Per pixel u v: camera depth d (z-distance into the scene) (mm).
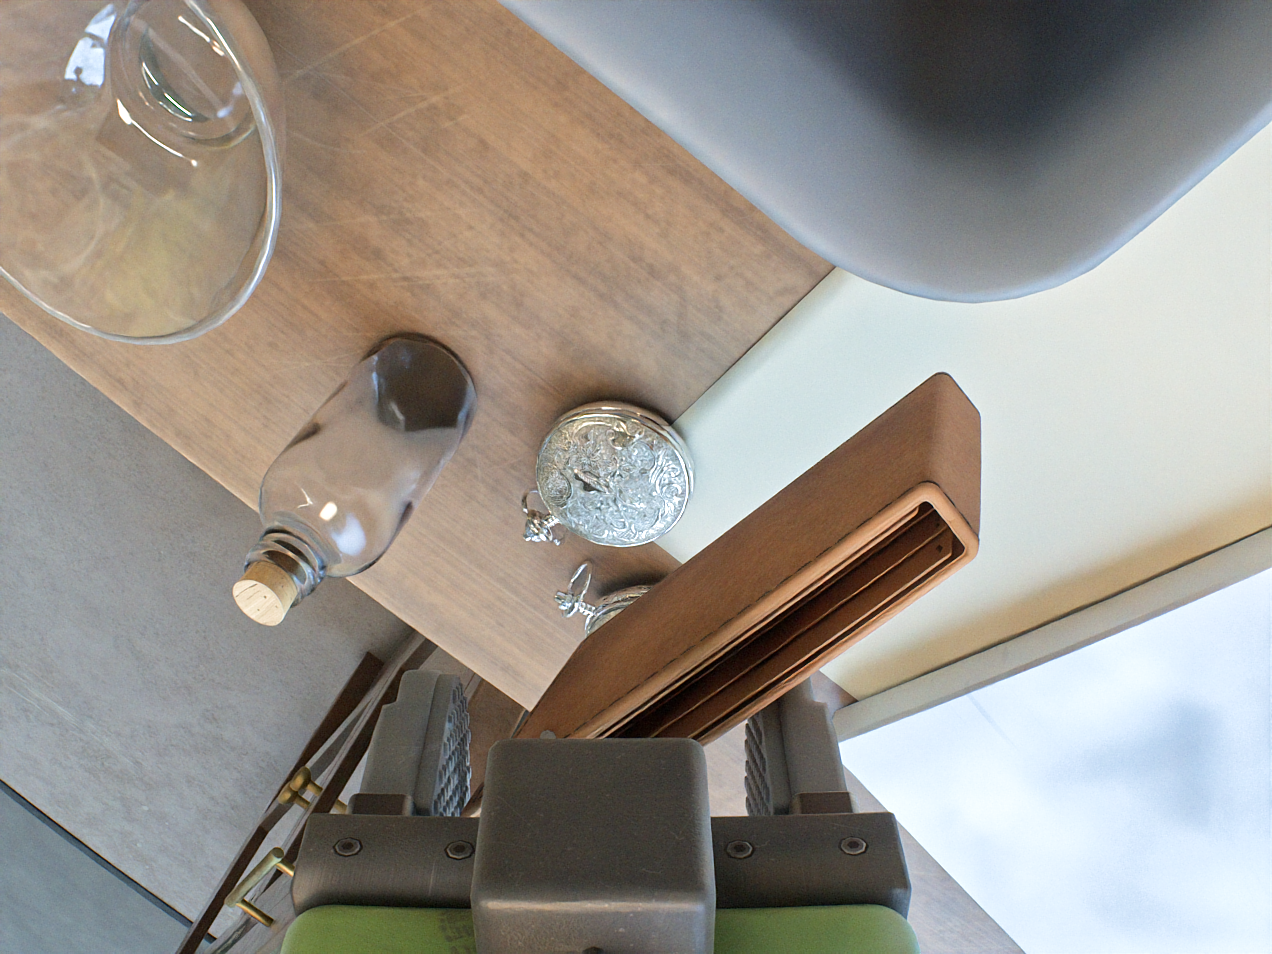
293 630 2070
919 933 522
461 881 210
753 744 271
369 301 418
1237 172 307
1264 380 338
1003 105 208
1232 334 333
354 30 362
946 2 233
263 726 2260
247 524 1956
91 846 2803
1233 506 362
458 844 218
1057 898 457
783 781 243
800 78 198
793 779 243
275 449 470
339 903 209
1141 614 376
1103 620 387
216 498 1945
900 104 206
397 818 223
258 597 356
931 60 218
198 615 2132
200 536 2010
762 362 386
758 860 215
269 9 365
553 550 457
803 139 197
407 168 384
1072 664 393
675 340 392
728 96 194
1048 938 472
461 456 444
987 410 372
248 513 1941
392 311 417
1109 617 386
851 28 209
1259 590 356
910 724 428
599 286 389
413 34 357
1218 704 384
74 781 2641
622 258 381
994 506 390
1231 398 344
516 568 467
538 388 418
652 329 392
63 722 2506
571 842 187
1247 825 409
